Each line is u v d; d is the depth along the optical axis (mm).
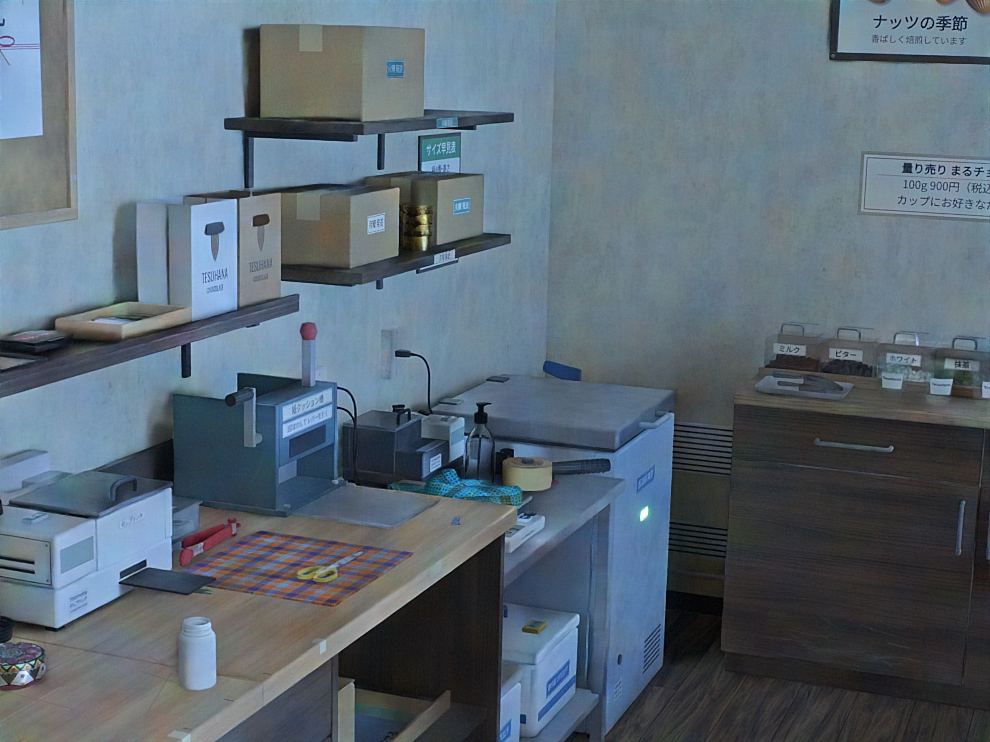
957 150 4504
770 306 4770
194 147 3069
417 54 3332
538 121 4801
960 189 4512
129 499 2438
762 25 4641
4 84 2516
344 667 3182
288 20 3357
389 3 3794
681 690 4399
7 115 2530
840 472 4269
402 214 3472
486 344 4574
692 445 4883
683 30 4725
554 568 3985
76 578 2330
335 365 3707
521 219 4743
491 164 4485
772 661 4488
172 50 2968
